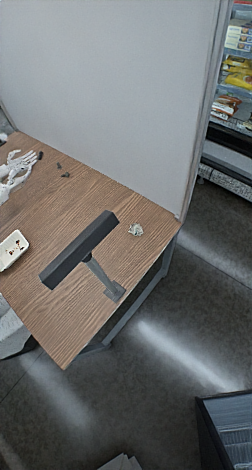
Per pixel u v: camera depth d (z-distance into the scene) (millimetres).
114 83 487
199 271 1467
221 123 1582
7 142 1241
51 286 308
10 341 1045
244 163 1515
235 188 1616
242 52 1046
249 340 1171
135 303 1197
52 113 821
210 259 1503
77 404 1081
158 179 703
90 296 674
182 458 878
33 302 677
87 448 945
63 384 1150
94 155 874
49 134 1014
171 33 305
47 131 1001
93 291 682
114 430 990
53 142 1061
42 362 1231
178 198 708
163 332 1278
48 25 447
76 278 712
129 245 758
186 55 321
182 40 304
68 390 1129
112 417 1030
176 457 884
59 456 927
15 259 759
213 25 244
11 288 711
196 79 348
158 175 686
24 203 923
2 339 997
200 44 291
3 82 886
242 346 1159
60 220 848
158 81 405
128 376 1152
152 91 437
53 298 680
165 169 637
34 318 647
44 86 694
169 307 1361
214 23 241
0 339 994
